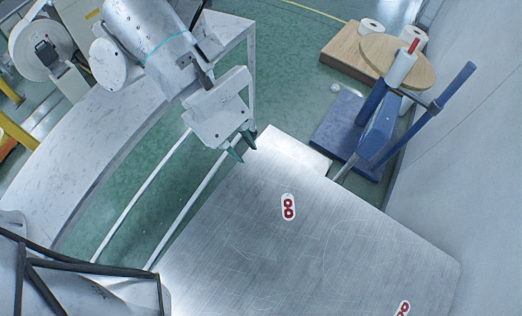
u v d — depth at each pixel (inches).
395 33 97.06
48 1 41.73
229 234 17.57
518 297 8.95
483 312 11.38
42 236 15.39
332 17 98.06
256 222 18.13
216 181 55.21
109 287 5.88
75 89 56.45
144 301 6.27
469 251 17.34
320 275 16.28
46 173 18.49
